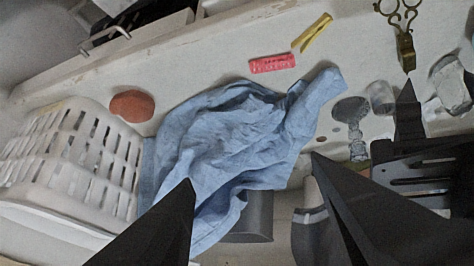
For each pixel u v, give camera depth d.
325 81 0.419
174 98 0.562
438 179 0.151
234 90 0.476
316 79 0.430
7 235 0.656
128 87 0.556
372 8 0.342
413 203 0.059
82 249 0.845
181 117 0.578
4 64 0.782
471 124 0.494
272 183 0.565
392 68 0.416
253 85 0.493
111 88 0.567
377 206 0.065
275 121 0.491
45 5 0.957
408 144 0.164
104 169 0.559
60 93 0.611
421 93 0.448
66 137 0.529
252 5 0.402
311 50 0.418
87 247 0.818
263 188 0.567
